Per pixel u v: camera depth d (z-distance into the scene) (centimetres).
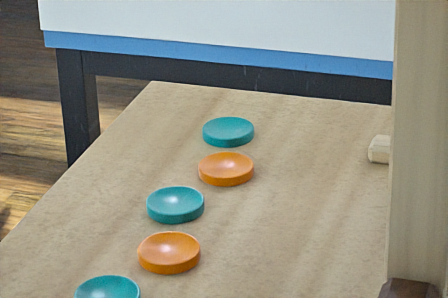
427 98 37.4
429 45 36.4
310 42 133.9
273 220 57.9
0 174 270.2
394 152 38.7
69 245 56.2
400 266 40.8
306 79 138.2
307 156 64.2
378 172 62.2
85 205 59.8
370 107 70.0
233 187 61.2
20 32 358.9
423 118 37.7
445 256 40.1
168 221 57.7
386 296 39.3
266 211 58.7
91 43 144.3
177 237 55.6
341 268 53.6
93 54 146.2
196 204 58.5
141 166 63.7
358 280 52.6
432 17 36.0
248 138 65.8
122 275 53.6
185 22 137.9
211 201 59.8
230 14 135.5
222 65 141.0
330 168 62.8
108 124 294.0
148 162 64.1
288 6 132.6
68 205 59.9
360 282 52.4
